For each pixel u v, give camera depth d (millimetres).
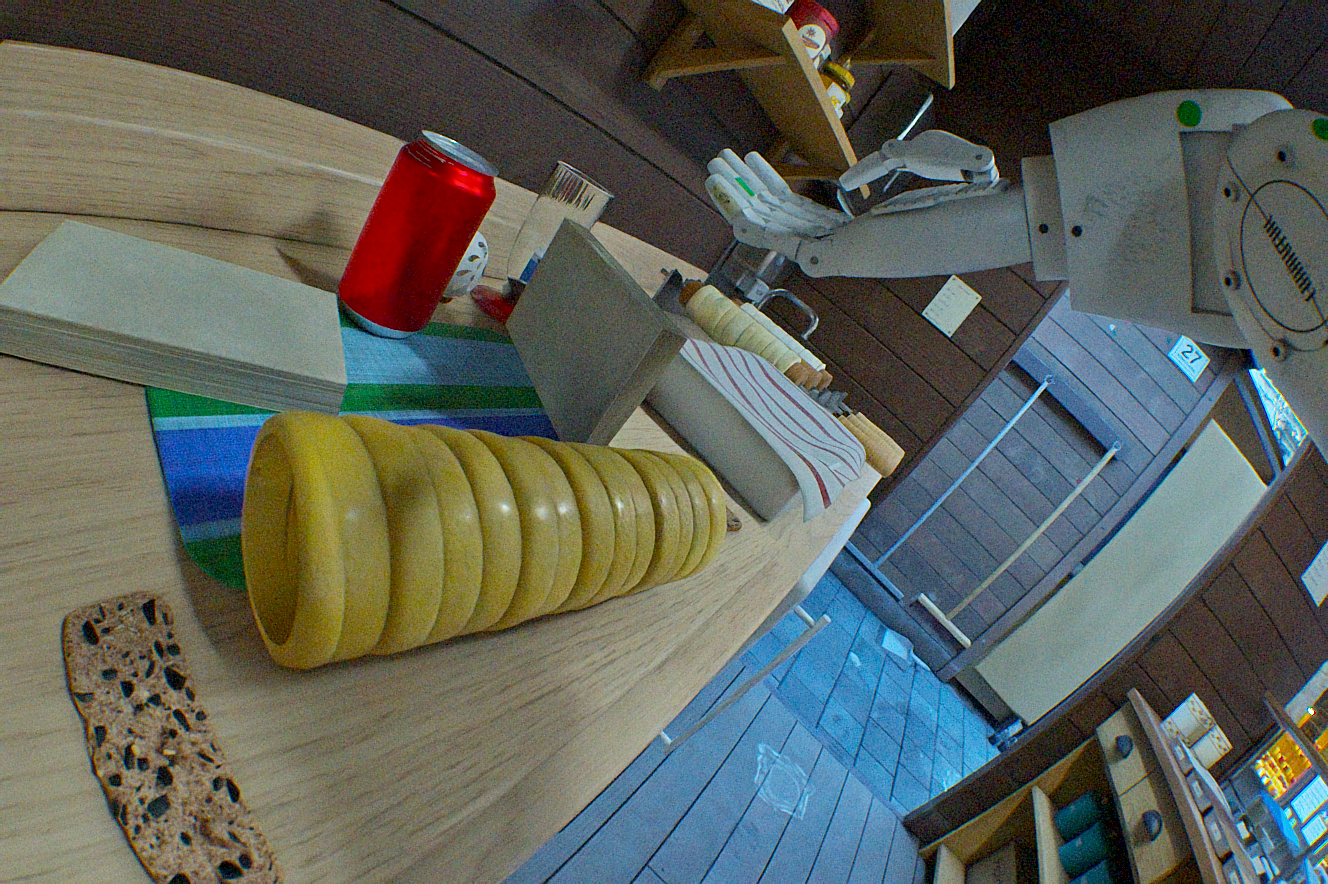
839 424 784
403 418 275
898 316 1494
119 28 220
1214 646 1062
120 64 235
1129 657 1206
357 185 350
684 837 1110
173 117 308
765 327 1001
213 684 121
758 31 567
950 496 2602
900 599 2661
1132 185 143
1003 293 1347
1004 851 1273
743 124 933
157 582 129
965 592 2580
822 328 1603
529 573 171
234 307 216
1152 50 974
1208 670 1067
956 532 2594
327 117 427
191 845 79
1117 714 1156
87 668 89
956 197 198
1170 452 2035
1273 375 105
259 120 376
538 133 653
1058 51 1167
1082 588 2258
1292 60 516
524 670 205
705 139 896
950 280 1413
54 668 83
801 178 1040
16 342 120
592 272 368
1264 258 97
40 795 57
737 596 384
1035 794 1234
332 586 115
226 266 240
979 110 1315
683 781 1252
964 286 1396
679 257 1127
